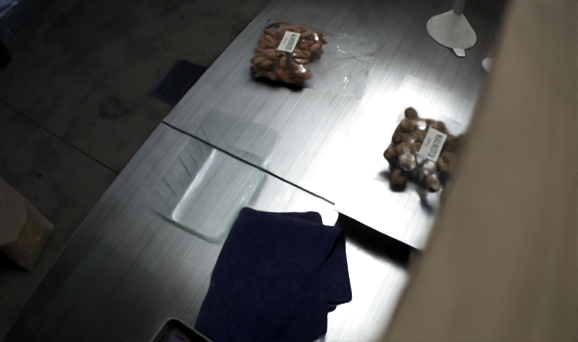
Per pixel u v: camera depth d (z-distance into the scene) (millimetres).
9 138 1871
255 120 737
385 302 581
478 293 86
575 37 126
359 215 597
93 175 1753
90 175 1753
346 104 750
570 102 111
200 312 567
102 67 2068
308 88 769
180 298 590
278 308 551
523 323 82
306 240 593
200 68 2028
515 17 130
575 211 94
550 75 116
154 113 1904
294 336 548
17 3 2454
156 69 2040
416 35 838
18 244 1429
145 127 1867
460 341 81
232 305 557
